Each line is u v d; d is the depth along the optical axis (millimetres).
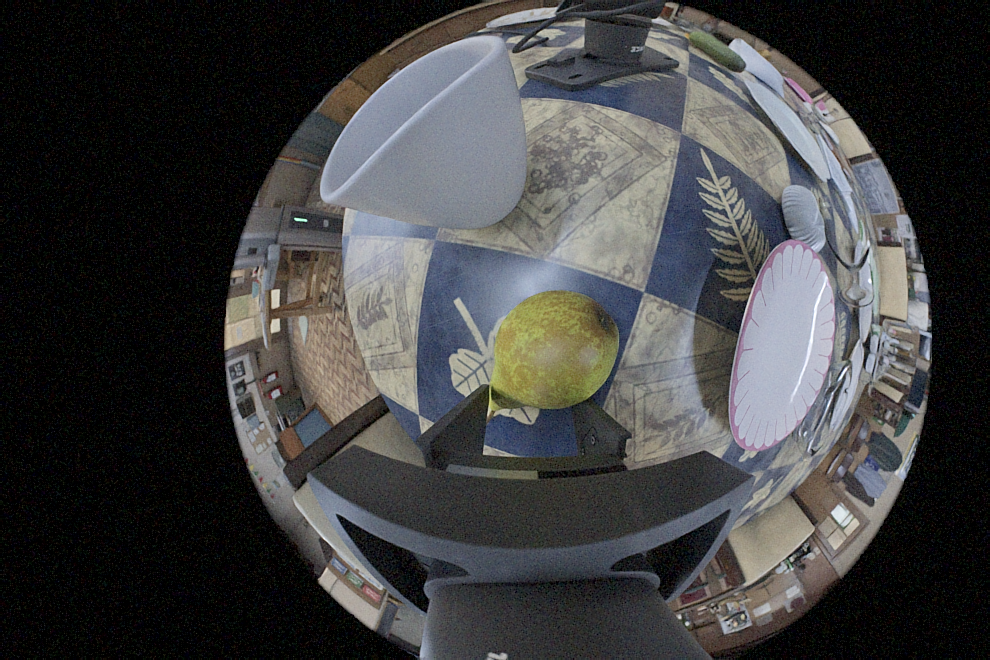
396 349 130
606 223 113
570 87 75
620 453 56
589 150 100
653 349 132
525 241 115
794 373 133
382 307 121
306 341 860
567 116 90
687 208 109
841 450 827
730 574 134
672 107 82
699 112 81
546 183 106
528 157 100
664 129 92
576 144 98
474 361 132
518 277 120
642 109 86
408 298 121
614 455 53
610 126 93
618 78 72
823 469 1131
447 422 50
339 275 759
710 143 92
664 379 137
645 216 112
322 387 988
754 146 85
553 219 112
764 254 115
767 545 148
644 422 145
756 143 83
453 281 120
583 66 60
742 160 93
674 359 133
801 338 125
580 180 106
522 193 107
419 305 122
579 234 115
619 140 97
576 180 106
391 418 169
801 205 72
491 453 151
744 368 116
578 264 119
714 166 98
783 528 163
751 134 79
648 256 118
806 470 212
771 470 181
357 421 122
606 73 64
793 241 86
